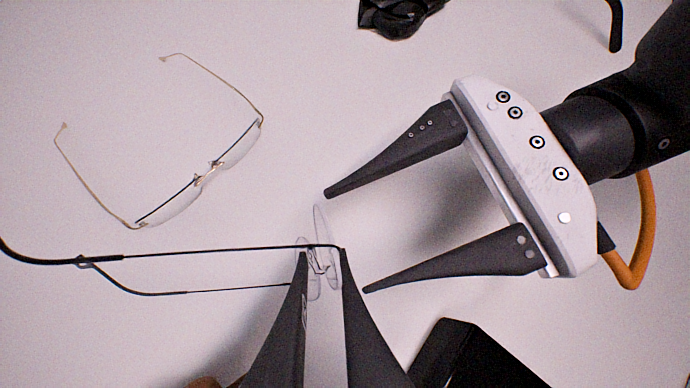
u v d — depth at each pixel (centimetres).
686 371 25.1
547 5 38.2
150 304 23.5
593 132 15.3
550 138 16.1
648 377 24.7
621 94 15.4
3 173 25.8
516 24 36.7
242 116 29.5
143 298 23.6
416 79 32.7
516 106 16.7
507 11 37.3
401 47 34.0
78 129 27.7
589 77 34.8
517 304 25.8
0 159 26.2
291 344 12.5
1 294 22.9
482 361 19.5
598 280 27.1
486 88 17.3
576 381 24.2
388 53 33.6
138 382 21.8
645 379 24.7
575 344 25.1
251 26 33.2
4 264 23.6
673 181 31.1
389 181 28.5
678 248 28.7
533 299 26.0
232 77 30.9
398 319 24.6
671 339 25.9
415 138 17.8
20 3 31.7
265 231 26.1
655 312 26.5
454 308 25.3
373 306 24.8
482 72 33.8
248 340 23.2
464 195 28.7
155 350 22.5
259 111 27.1
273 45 32.6
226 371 22.5
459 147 30.4
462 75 33.4
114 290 23.6
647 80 14.5
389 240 26.7
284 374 11.4
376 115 30.8
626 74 16.2
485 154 17.6
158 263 24.5
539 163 15.8
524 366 20.1
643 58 14.5
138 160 27.2
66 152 26.9
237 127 29.1
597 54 36.1
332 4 35.3
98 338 22.5
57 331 22.4
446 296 25.5
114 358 22.1
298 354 12.3
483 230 27.7
